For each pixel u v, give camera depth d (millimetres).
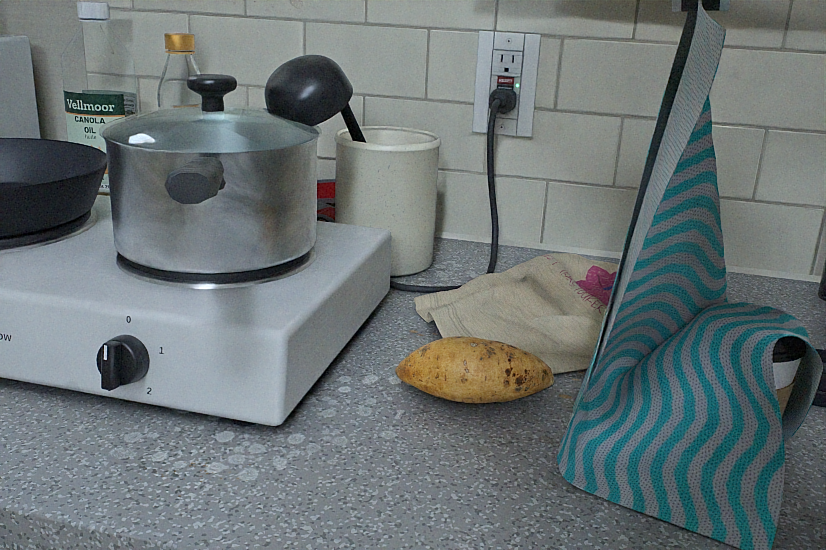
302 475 509
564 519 479
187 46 926
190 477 502
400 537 457
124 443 534
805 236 896
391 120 969
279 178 596
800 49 838
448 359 582
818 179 874
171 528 455
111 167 600
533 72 906
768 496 469
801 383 522
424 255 867
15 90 995
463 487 505
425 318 751
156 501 478
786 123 864
